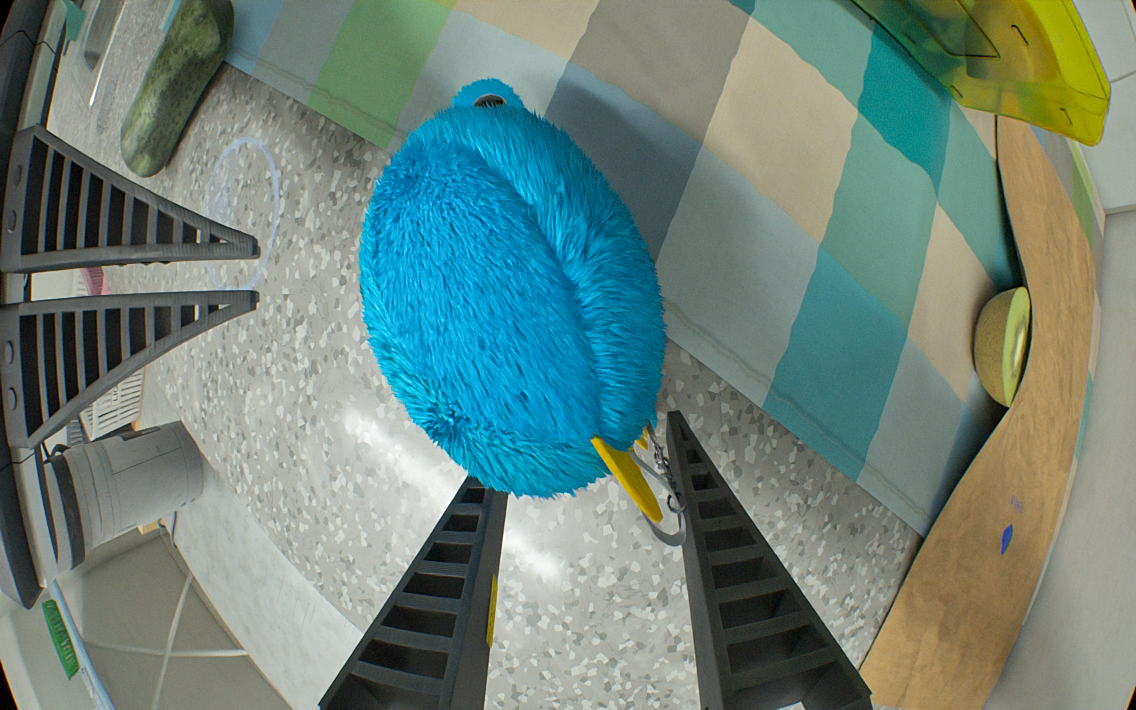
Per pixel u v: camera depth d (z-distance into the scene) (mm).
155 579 985
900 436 172
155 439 291
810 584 179
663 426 181
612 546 184
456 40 178
